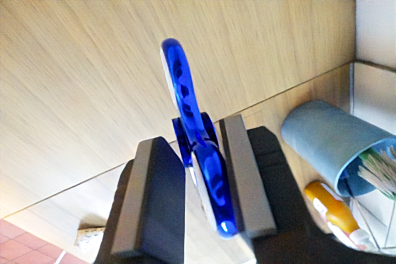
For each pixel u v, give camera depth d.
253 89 0.326
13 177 0.311
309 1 0.276
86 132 0.300
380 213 0.483
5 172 0.304
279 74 0.322
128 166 0.069
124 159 0.339
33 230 0.375
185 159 0.079
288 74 0.326
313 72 0.334
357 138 0.266
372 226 0.546
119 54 0.257
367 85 0.335
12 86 0.249
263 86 0.327
